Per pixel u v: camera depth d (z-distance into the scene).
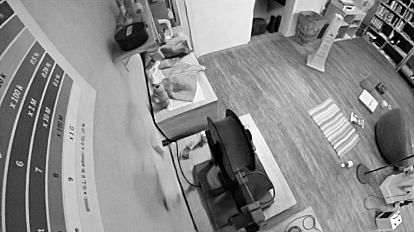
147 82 1.136
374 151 1.471
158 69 1.109
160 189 0.592
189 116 0.983
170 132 1.056
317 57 2.037
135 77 0.828
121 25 0.648
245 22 2.148
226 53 2.424
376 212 1.117
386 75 2.112
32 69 0.152
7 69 0.103
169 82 0.922
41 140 0.151
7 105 0.102
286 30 2.529
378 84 1.939
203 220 0.827
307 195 1.362
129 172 0.404
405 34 1.639
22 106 0.127
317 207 1.287
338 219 1.186
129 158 0.440
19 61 0.125
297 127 1.735
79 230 0.154
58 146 0.183
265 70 2.198
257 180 0.834
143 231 0.326
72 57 0.275
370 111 1.740
